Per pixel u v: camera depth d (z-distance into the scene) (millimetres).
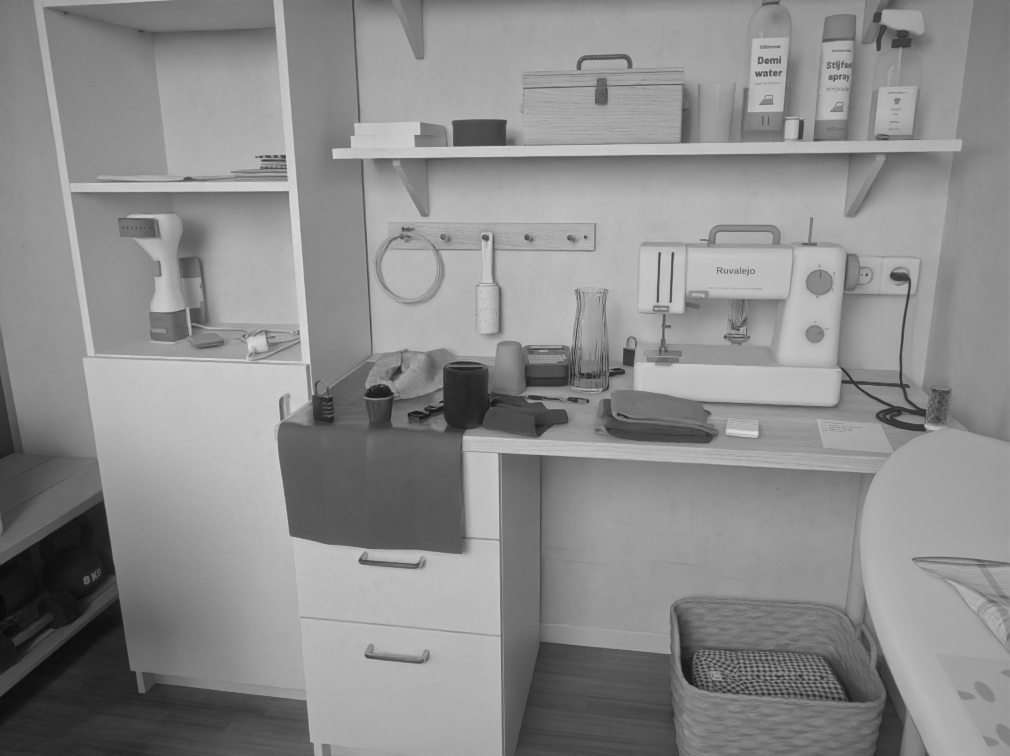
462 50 1749
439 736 1565
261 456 1656
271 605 1750
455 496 1376
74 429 2194
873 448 1293
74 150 1605
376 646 1536
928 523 720
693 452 1308
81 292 1653
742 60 1653
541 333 1884
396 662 1537
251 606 1761
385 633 1524
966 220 1547
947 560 652
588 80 1504
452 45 1750
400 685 1550
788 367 1486
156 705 1865
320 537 1449
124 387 1672
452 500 1379
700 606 1876
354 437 1402
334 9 1653
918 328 1728
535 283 1855
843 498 1856
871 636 1640
